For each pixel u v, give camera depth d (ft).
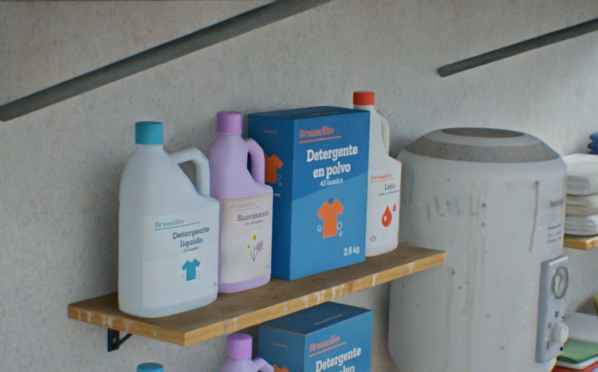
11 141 6.171
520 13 10.209
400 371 8.751
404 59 8.909
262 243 7.004
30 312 6.397
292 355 7.387
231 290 6.880
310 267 7.324
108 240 6.780
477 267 8.188
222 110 7.404
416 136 9.156
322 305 7.956
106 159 6.698
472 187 8.116
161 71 6.956
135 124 6.324
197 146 7.265
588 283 11.911
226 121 6.797
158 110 6.972
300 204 7.183
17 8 6.106
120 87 6.719
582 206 9.927
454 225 8.186
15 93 6.156
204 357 7.534
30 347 6.424
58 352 6.583
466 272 8.203
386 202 7.874
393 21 8.741
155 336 6.245
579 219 9.944
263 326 7.488
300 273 7.259
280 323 7.530
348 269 7.509
